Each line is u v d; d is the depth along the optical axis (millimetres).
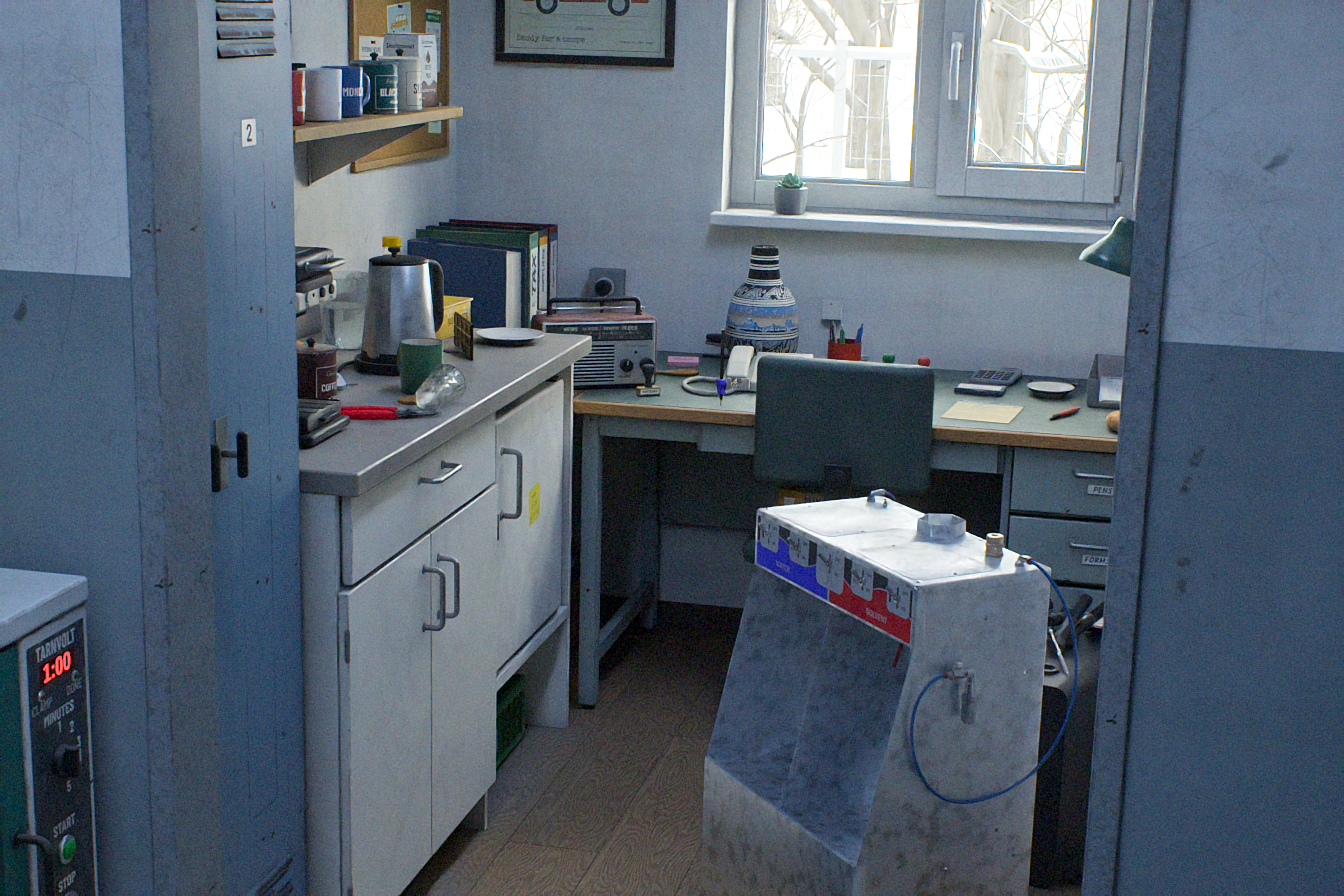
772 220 4777
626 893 3590
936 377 4689
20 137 2115
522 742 4304
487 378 3698
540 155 4933
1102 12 4631
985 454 4146
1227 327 1866
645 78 4829
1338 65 1794
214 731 2330
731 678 3116
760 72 4876
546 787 4063
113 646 2225
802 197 4799
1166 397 1894
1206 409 1888
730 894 3082
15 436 2196
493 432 3641
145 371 2131
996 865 2858
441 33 4784
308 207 4105
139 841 2273
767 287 4648
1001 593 2753
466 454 3496
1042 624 2800
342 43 4216
